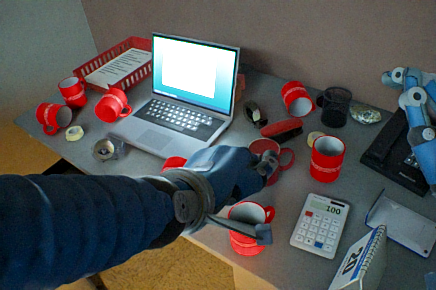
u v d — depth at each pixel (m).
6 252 0.155
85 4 1.648
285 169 0.846
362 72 1.001
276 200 0.798
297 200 0.793
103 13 1.604
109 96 1.057
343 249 0.685
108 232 0.231
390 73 0.507
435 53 0.832
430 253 0.654
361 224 0.726
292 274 0.655
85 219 0.212
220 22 1.214
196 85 1.033
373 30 0.899
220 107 1.016
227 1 1.136
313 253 0.685
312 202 0.762
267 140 0.817
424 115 0.422
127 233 0.251
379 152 0.811
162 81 1.101
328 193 0.800
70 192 0.216
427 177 0.423
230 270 1.431
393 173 0.800
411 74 0.436
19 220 0.164
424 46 0.839
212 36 1.281
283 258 0.684
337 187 0.811
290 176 0.851
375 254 0.549
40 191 0.188
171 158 0.822
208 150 0.558
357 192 0.793
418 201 0.755
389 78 0.504
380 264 0.597
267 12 1.071
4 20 1.376
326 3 0.933
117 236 0.244
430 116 0.947
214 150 0.547
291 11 1.018
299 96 0.971
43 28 1.543
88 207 0.217
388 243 0.683
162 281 1.413
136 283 1.412
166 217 0.317
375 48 0.928
